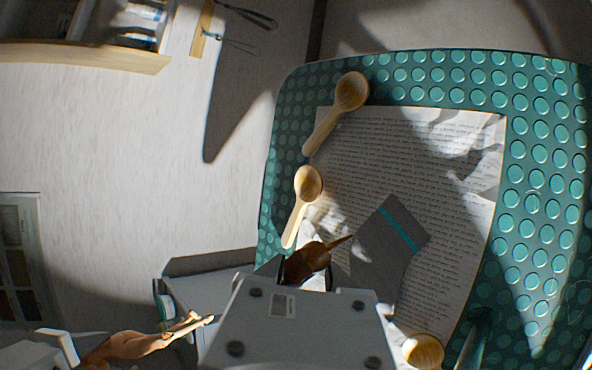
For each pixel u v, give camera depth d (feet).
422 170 0.975
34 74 1.637
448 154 0.892
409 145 1.016
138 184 3.028
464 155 0.844
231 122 3.853
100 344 0.406
